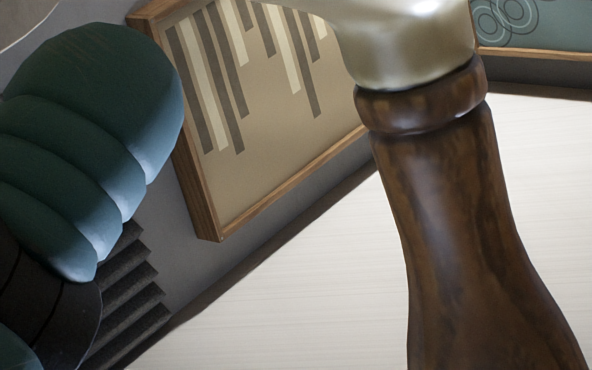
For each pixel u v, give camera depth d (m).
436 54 0.200
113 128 0.146
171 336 3.243
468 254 0.209
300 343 3.090
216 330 3.217
